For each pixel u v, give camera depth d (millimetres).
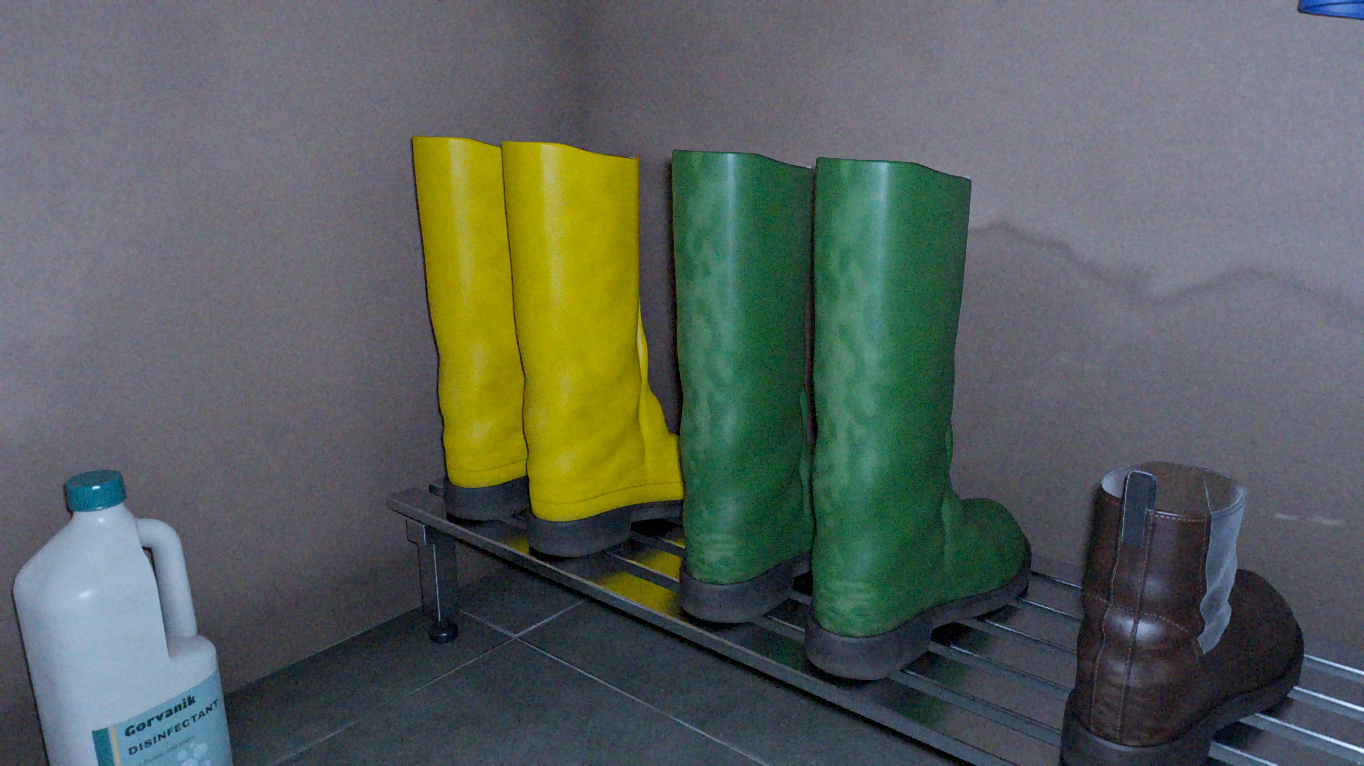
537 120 1185
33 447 839
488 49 1113
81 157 827
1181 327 846
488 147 920
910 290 662
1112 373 891
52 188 815
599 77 1201
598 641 1104
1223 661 657
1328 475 800
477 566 1241
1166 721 612
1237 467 842
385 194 1048
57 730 783
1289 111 763
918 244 655
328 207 1002
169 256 894
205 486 958
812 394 1104
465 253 936
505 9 1121
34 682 787
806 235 784
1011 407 959
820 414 712
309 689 1018
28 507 845
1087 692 626
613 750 925
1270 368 810
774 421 794
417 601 1179
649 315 1235
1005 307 941
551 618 1155
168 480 930
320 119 979
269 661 1045
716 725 960
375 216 1044
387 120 1034
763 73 1054
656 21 1128
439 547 1068
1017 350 943
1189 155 814
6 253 799
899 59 954
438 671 1049
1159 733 615
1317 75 747
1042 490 958
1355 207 750
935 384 709
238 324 954
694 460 793
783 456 819
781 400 794
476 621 1145
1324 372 787
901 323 666
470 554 1229
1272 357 807
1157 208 838
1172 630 593
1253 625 692
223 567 987
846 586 726
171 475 932
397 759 913
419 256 1094
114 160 846
